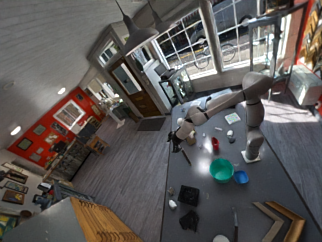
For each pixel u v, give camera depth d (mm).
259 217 528
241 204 625
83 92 6075
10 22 564
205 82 2847
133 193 2103
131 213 1807
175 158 1204
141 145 3065
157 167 2273
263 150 760
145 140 3125
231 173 793
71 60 2068
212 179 848
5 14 501
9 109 1570
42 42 982
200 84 2965
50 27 886
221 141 1036
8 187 1849
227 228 578
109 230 1207
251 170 724
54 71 1873
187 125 530
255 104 458
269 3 1128
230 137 1000
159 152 2540
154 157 2513
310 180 891
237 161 828
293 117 1391
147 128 3479
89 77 4765
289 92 1674
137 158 2784
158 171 2189
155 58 2881
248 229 520
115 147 3746
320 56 984
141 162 2613
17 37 700
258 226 504
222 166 872
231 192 707
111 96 5316
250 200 611
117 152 3464
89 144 3411
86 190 2941
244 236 508
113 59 2453
